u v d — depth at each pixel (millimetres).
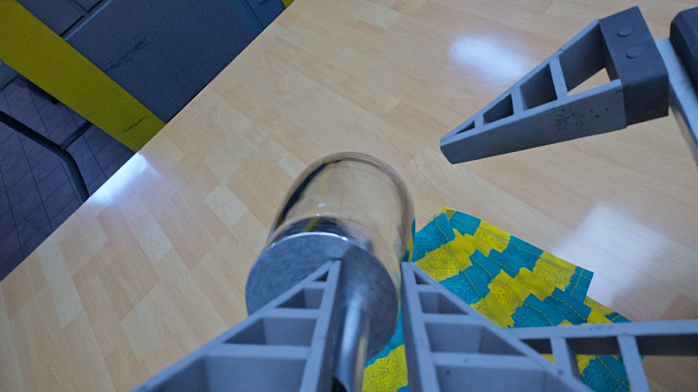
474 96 388
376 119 420
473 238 297
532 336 110
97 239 491
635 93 134
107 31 605
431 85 415
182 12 656
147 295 419
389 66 450
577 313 252
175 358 370
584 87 350
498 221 321
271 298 138
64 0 555
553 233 302
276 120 476
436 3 471
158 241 451
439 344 97
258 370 84
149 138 727
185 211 458
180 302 399
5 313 486
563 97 143
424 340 88
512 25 413
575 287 267
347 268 131
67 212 1762
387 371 265
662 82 129
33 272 504
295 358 83
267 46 555
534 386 81
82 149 1965
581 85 352
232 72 556
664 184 291
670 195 286
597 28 151
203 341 368
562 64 157
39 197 1898
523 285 270
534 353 84
